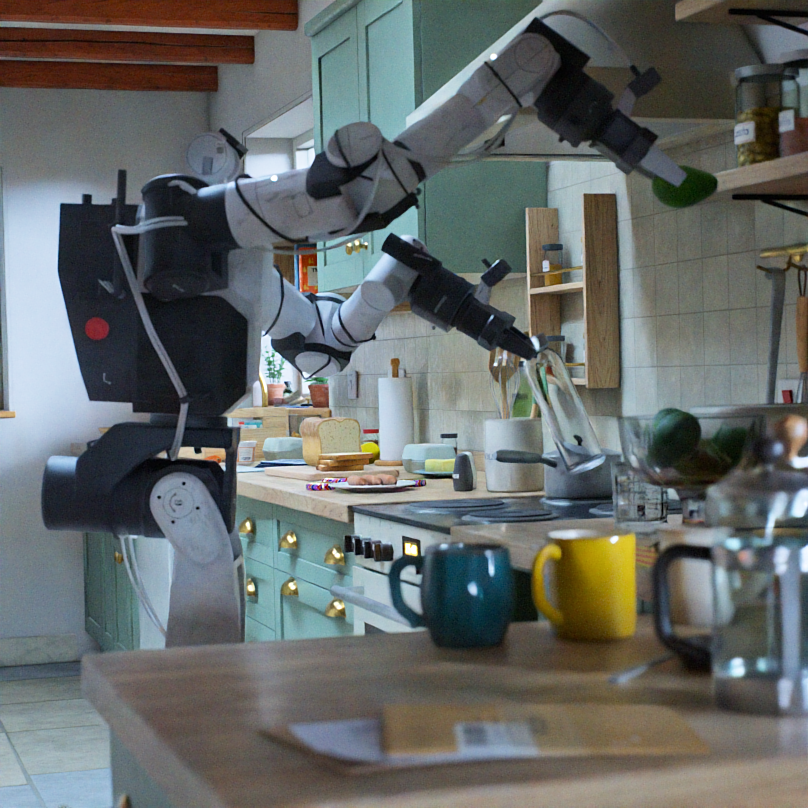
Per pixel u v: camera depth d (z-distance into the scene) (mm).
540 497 3581
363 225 2394
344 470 4304
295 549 4041
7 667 7330
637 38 3064
